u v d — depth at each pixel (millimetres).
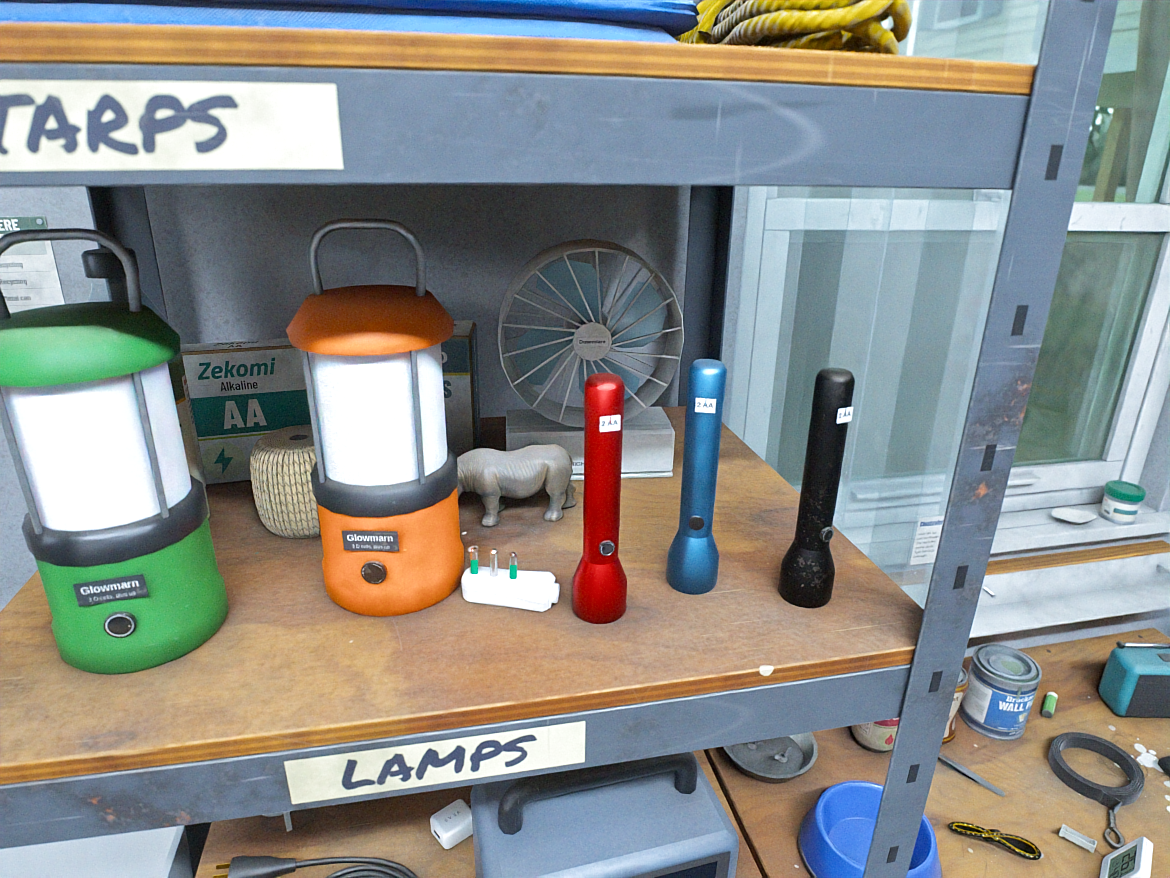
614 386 412
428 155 288
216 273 750
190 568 419
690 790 691
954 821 886
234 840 803
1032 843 844
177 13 314
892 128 323
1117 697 1046
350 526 442
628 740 422
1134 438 1155
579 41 285
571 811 672
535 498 625
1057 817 890
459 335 657
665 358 666
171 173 272
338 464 436
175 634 415
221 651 430
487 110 287
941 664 448
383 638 445
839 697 445
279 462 528
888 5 351
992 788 930
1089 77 330
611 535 447
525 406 873
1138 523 1123
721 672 420
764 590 499
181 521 407
